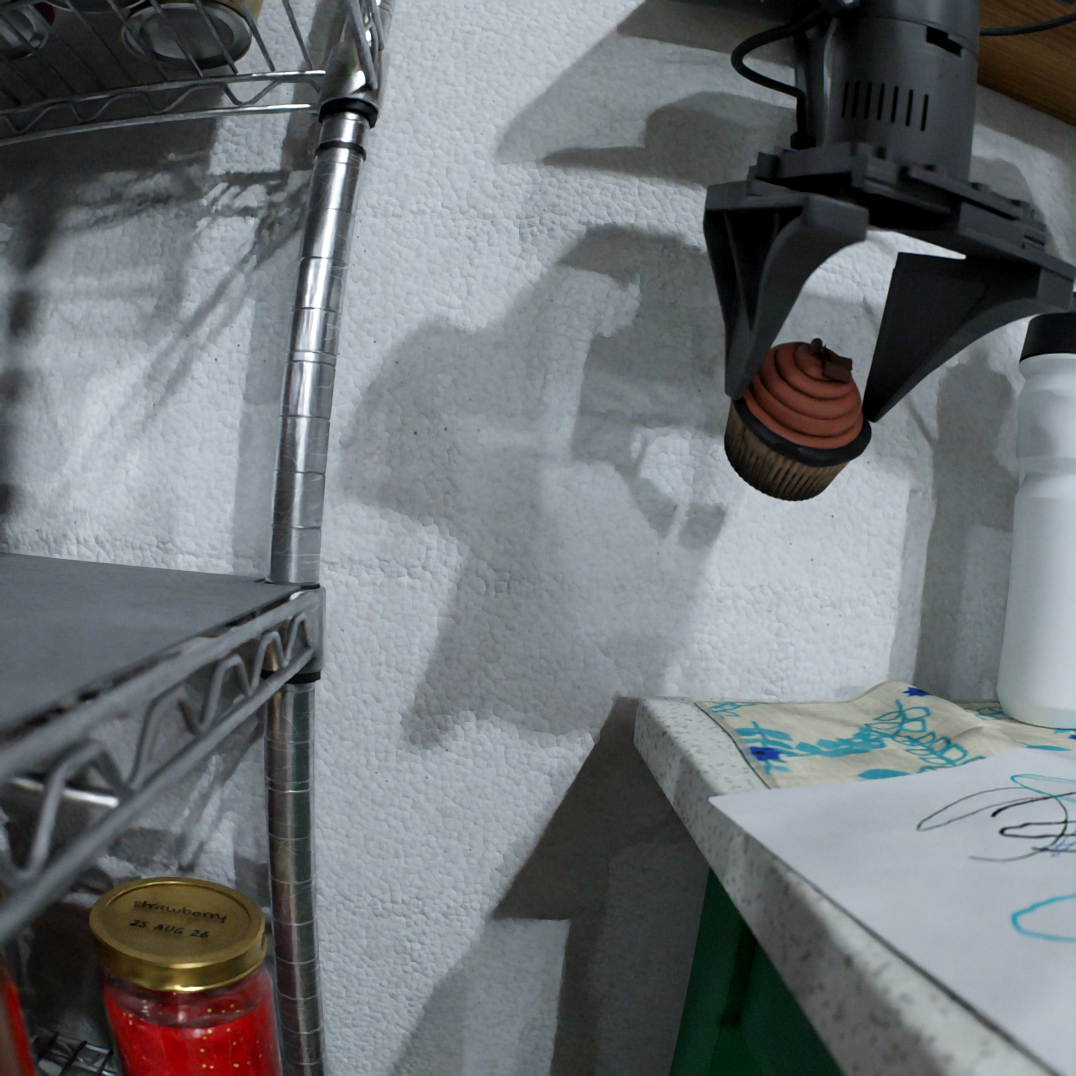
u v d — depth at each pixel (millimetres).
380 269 426
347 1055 449
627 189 436
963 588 464
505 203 431
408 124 423
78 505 419
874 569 458
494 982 454
